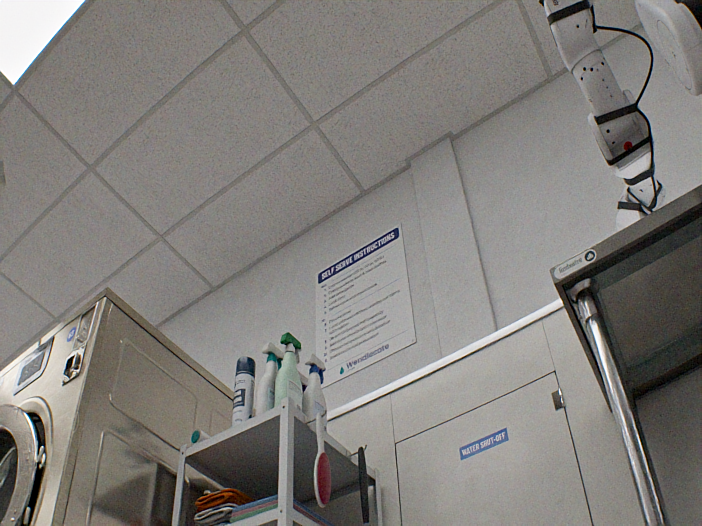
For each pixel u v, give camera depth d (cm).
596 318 115.4
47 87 283.6
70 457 145.2
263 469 184.6
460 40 280.7
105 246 357.8
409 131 314.5
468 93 300.2
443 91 299.2
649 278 125.2
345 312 299.1
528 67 290.6
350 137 315.6
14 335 411.6
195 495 182.0
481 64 289.4
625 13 269.8
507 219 266.2
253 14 268.1
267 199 340.3
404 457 191.8
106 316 177.0
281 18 270.3
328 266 326.7
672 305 132.0
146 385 182.0
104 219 343.7
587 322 116.9
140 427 172.7
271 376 177.2
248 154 319.6
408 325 269.1
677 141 227.7
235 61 283.5
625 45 275.1
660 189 142.4
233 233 355.8
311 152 320.8
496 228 267.6
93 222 344.7
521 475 163.7
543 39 280.3
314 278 329.6
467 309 249.4
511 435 172.6
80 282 377.5
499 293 247.7
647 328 137.2
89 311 182.7
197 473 186.9
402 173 331.0
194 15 266.3
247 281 368.9
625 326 136.0
